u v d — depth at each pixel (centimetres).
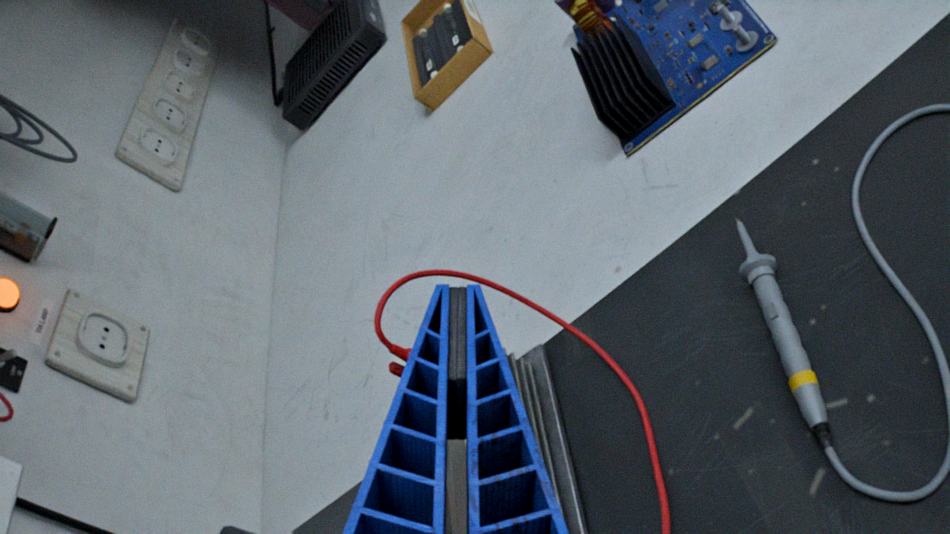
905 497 24.7
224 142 91.7
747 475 30.7
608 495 35.6
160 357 62.3
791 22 41.7
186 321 67.5
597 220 46.5
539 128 56.4
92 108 75.7
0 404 47.3
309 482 56.3
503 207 54.9
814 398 29.0
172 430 58.3
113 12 90.4
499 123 61.3
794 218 35.2
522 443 13.2
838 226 33.1
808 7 41.2
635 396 36.9
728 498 30.8
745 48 42.9
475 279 39.9
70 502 47.0
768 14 43.6
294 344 69.7
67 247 61.5
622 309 41.0
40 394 50.5
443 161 65.2
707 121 43.3
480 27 71.4
